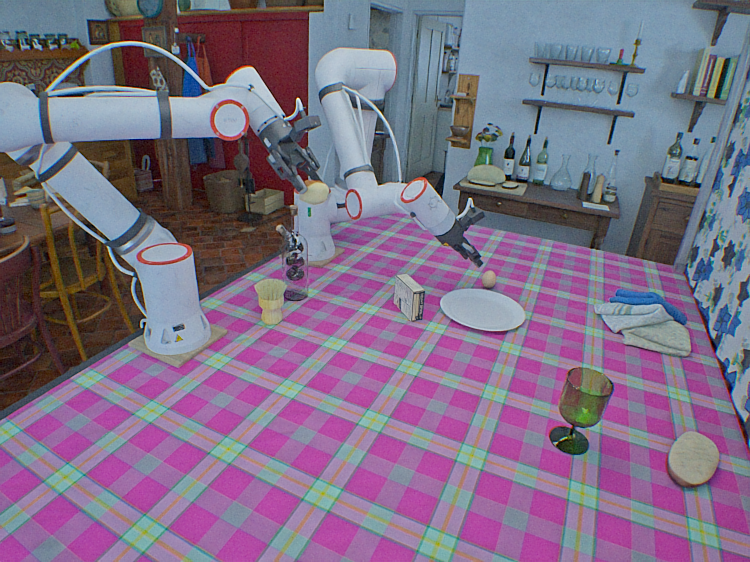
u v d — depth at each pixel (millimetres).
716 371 1031
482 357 1050
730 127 1352
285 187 4757
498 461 772
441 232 1178
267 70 4304
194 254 3599
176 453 749
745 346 951
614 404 916
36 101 698
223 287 1302
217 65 4493
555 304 1302
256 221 4342
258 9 4012
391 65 1260
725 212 1266
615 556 612
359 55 1209
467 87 3046
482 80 2999
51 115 705
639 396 941
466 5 2850
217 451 760
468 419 864
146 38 3920
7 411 801
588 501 700
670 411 899
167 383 909
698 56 2375
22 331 1728
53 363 2259
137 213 997
